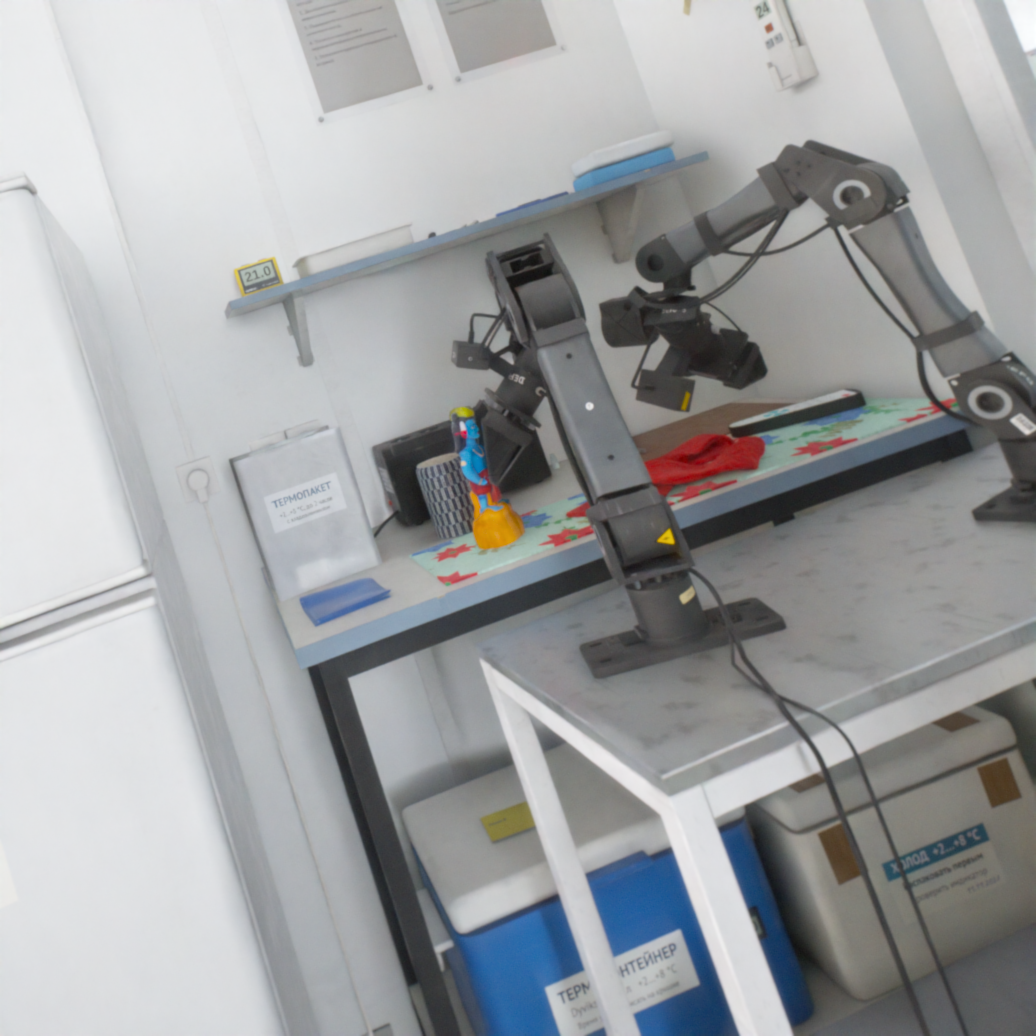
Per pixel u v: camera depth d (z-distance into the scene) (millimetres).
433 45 1876
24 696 1046
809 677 821
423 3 1884
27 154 1765
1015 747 1374
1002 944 1109
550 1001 1273
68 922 1025
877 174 1099
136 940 1030
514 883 1288
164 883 1040
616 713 861
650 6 1813
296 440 1563
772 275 1708
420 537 1547
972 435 1394
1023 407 1032
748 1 1556
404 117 1852
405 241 1648
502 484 1656
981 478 1168
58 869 1030
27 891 1025
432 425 1751
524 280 1180
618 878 1301
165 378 1732
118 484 1096
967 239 1313
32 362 1089
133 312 1751
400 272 1814
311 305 1786
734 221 1214
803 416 1483
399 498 1637
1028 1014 1017
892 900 1327
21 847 1029
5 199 1109
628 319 1341
